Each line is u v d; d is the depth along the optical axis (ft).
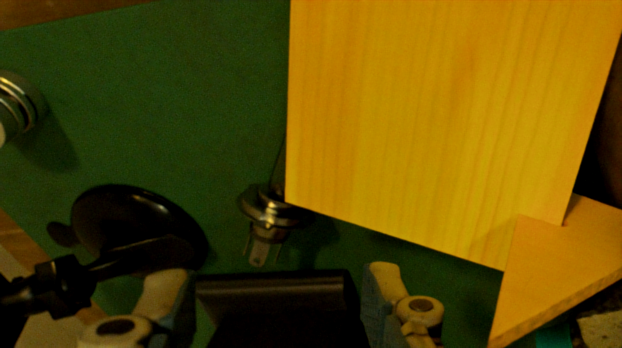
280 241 0.980
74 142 0.968
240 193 0.964
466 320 1.274
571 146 0.651
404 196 0.728
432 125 0.676
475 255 0.746
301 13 0.648
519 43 0.611
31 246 1.142
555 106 0.634
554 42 0.603
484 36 0.616
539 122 0.646
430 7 0.614
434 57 0.638
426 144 0.689
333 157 0.725
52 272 0.941
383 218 0.751
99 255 1.078
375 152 0.709
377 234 1.106
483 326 1.288
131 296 1.220
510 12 0.599
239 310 1.149
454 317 1.267
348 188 0.741
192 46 0.858
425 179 0.711
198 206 1.059
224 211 1.067
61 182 1.023
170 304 0.505
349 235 1.107
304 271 1.156
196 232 1.090
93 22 0.834
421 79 0.653
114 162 0.995
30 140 0.965
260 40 0.853
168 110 0.929
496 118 0.655
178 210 1.053
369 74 0.664
